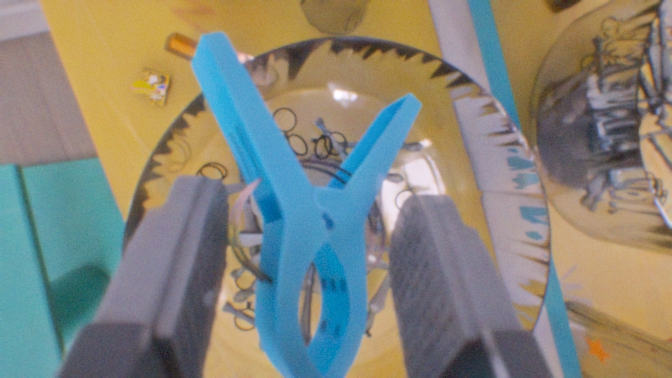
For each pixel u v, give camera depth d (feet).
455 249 0.284
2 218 0.915
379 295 0.989
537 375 0.214
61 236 2.569
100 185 2.608
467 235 0.300
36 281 0.938
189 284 0.234
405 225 0.358
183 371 0.237
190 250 0.248
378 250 1.014
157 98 1.033
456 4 1.128
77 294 2.214
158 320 0.209
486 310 0.246
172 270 0.234
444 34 1.236
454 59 1.228
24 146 2.529
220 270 0.337
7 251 0.921
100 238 2.625
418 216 0.331
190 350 0.252
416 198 0.340
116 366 0.182
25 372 0.943
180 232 0.254
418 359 0.301
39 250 0.957
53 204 2.548
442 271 0.274
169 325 0.208
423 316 0.302
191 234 0.258
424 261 0.304
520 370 0.215
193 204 0.277
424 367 0.289
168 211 0.268
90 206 2.600
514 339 0.229
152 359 0.203
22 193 0.931
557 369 1.238
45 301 0.947
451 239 0.292
